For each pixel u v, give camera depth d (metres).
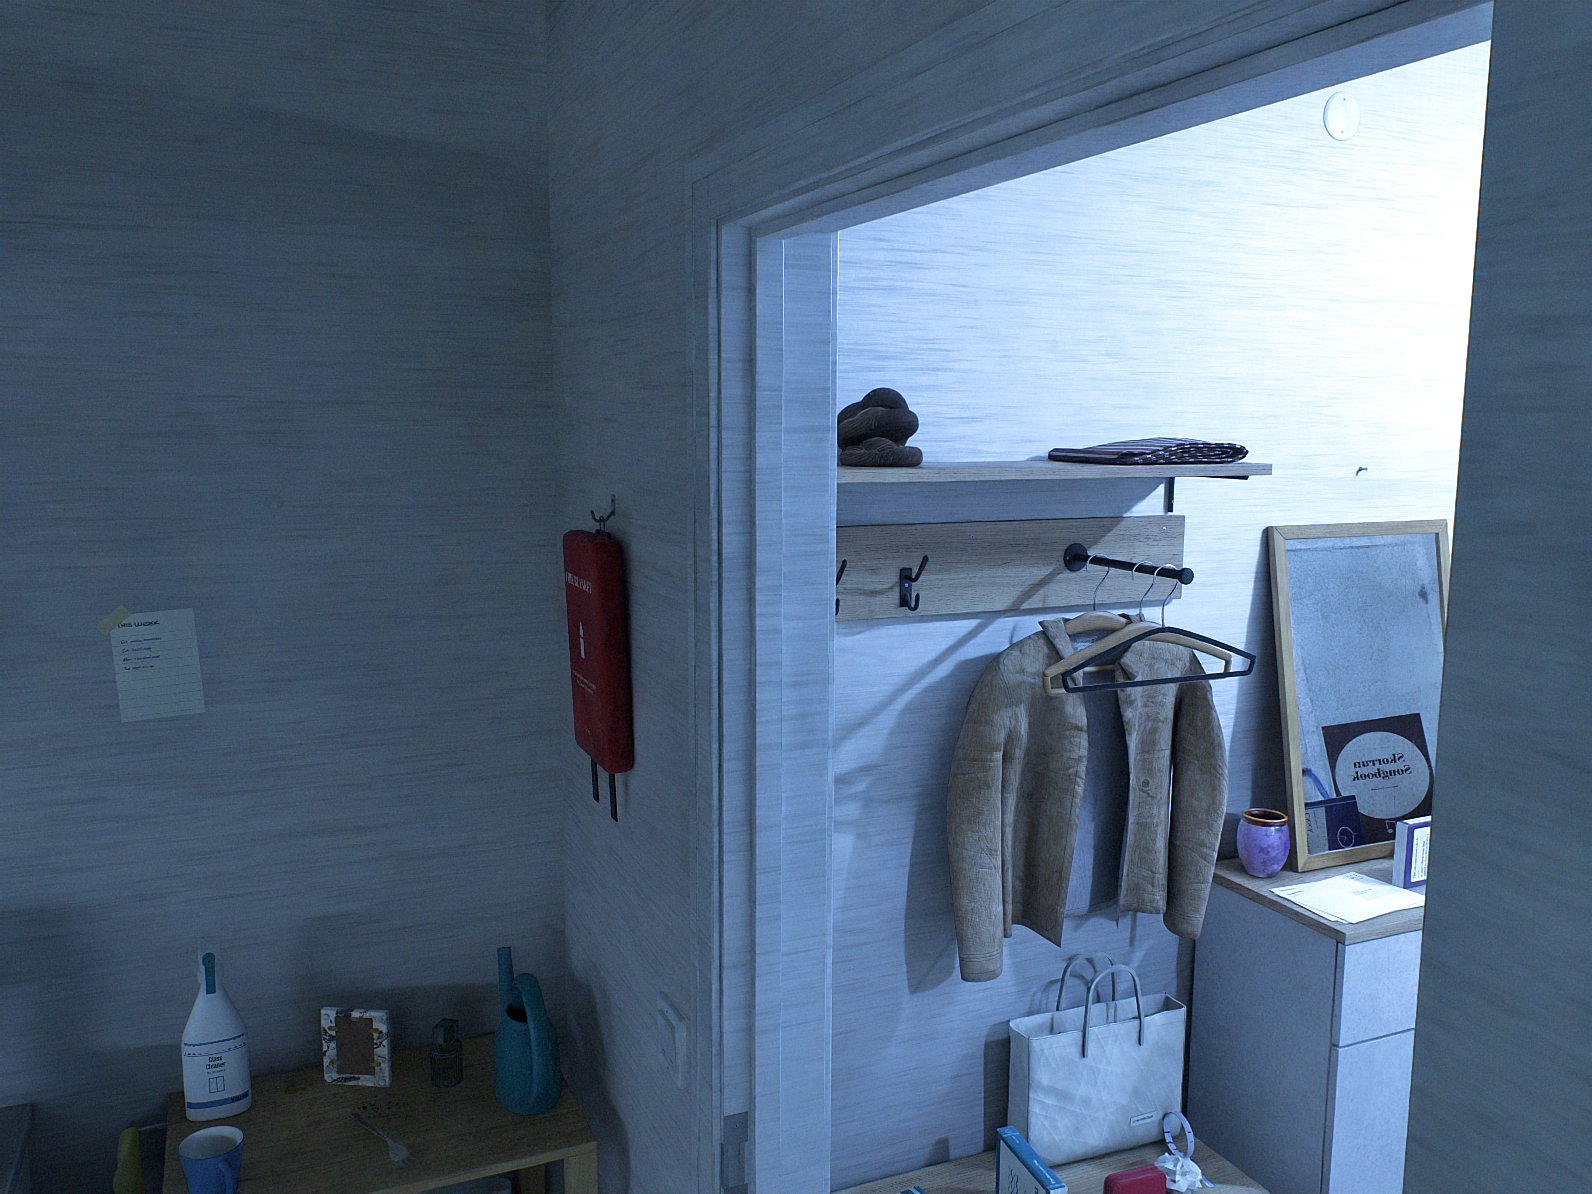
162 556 1.759
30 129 1.634
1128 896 2.433
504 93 1.859
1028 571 2.307
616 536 1.669
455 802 1.966
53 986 1.775
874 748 2.250
